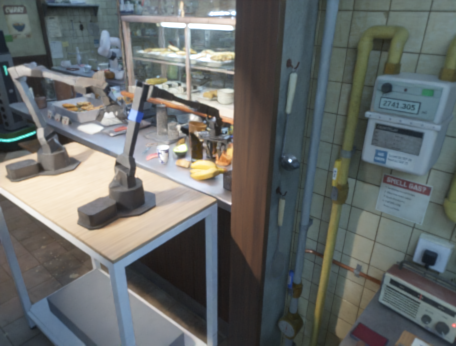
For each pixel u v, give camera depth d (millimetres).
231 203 1269
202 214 1306
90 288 1950
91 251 1097
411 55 942
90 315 1780
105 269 2471
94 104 2613
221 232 1690
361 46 957
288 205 1324
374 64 1011
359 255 1252
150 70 5339
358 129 1105
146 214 1247
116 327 1714
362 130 1097
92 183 1464
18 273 1837
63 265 2505
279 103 1066
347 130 1065
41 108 2638
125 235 1131
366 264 1245
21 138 4441
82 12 5484
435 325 947
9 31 4832
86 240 1105
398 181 1070
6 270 2453
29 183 1459
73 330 1779
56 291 2068
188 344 1750
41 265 2504
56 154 1538
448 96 804
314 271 1415
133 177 1235
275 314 1555
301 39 1051
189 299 2110
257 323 1400
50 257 2584
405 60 956
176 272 2105
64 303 1850
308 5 1024
